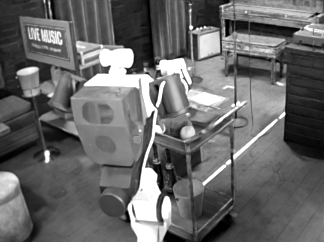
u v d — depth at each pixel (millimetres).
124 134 1340
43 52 3416
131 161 1419
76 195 2907
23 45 3593
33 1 3836
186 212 2357
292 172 3179
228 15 5585
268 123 3984
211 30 5851
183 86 1452
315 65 3210
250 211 2745
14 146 3366
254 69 5478
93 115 1449
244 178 3120
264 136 3741
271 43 4790
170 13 5566
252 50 4881
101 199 1428
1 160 3313
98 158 1433
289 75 3376
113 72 1450
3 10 3556
